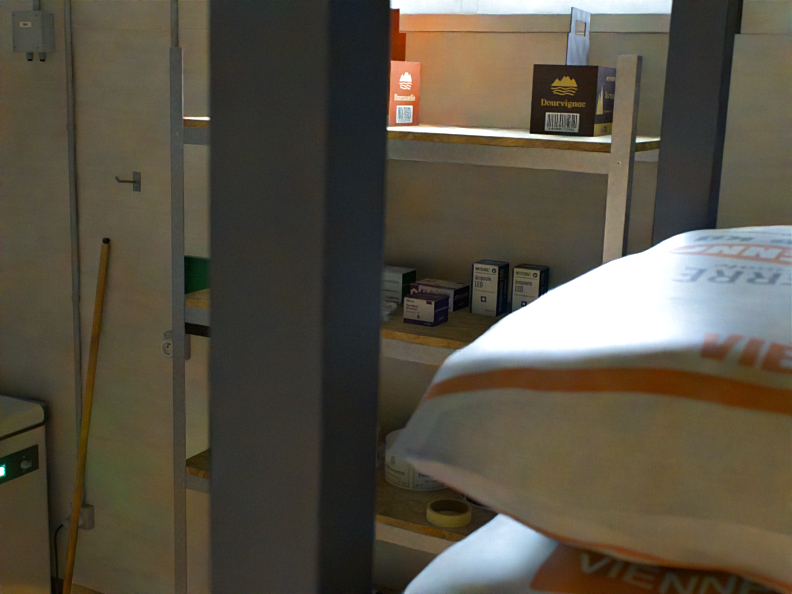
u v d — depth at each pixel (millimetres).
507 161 1902
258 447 520
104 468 3124
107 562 3184
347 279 504
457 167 2415
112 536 3155
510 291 2403
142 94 2822
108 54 2856
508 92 2326
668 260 858
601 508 533
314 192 480
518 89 2314
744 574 559
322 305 489
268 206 494
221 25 490
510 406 584
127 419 3046
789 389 539
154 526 3065
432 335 2049
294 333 499
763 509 516
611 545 571
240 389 520
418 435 608
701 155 1288
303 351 498
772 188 2095
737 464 527
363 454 542
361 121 497
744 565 543
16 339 3214
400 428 2605
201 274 2781
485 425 590
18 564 3084
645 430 540
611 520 539
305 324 495
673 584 622
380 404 2622
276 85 481
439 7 2471
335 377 506
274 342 505
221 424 529
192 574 3023
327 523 517
